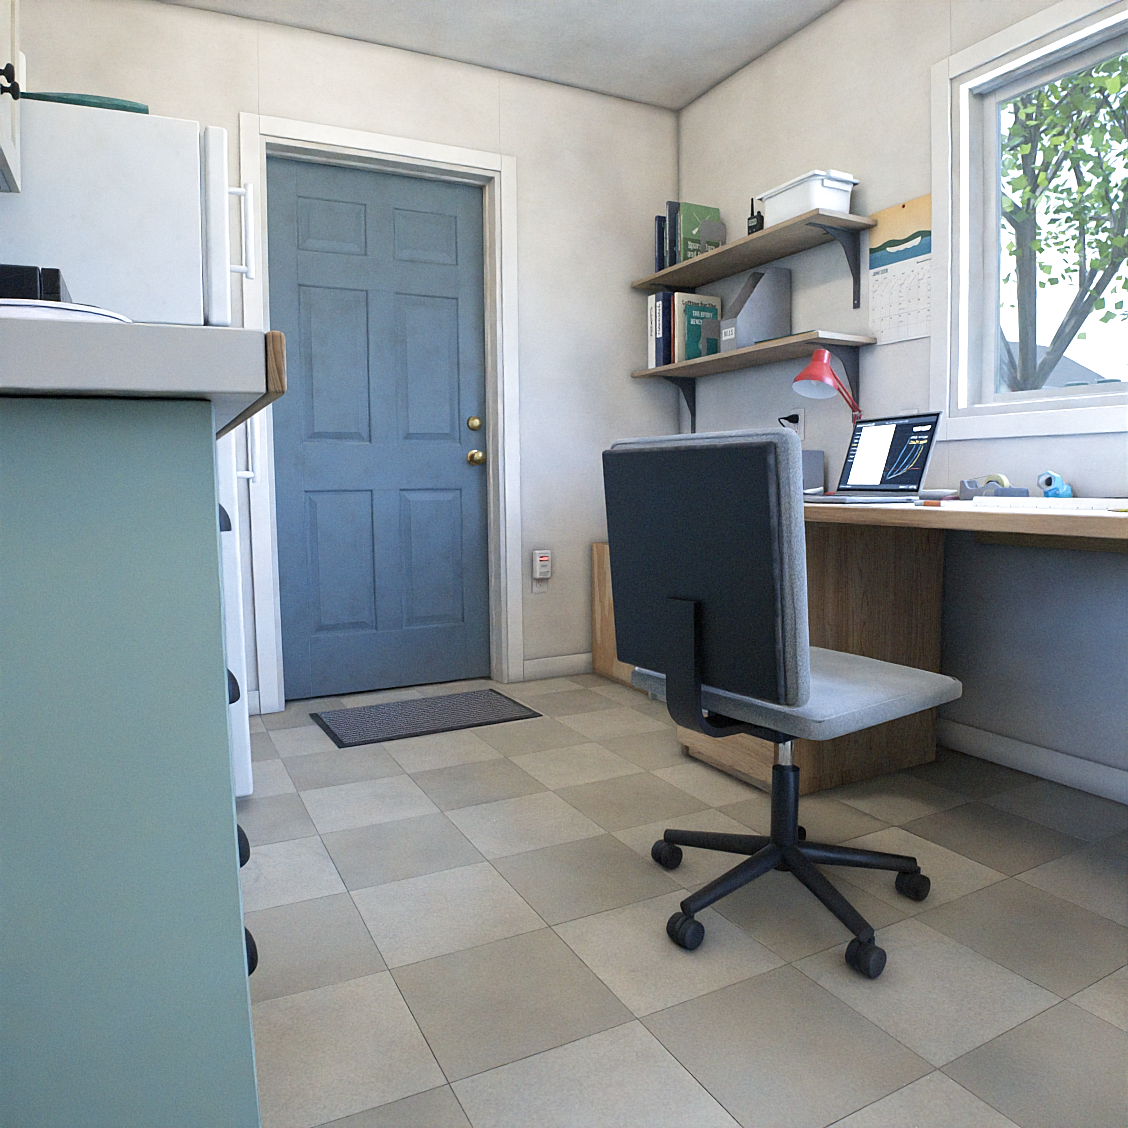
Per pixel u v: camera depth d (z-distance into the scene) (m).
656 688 1.537
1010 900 1.546
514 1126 1.013
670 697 1.403
